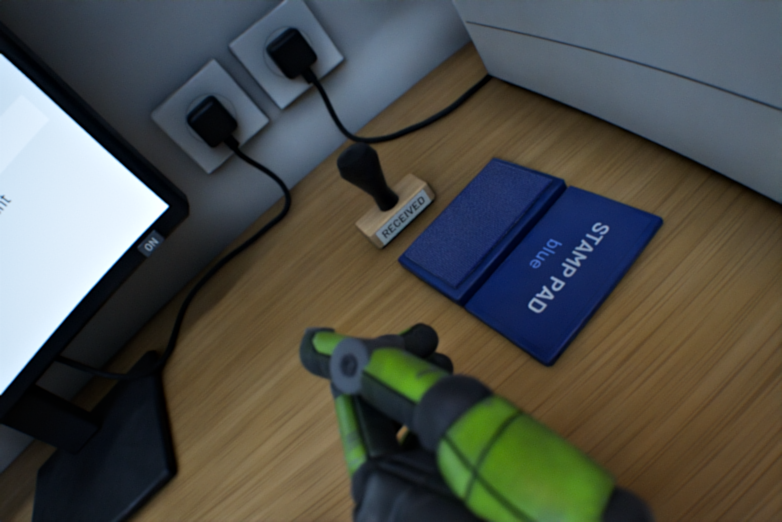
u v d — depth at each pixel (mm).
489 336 266
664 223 248
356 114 509
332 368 138
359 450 123
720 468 165
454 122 422
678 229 241
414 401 116
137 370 433
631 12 209
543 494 85
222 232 507
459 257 298
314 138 501
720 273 214
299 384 322
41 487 406
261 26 402
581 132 328
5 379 304
